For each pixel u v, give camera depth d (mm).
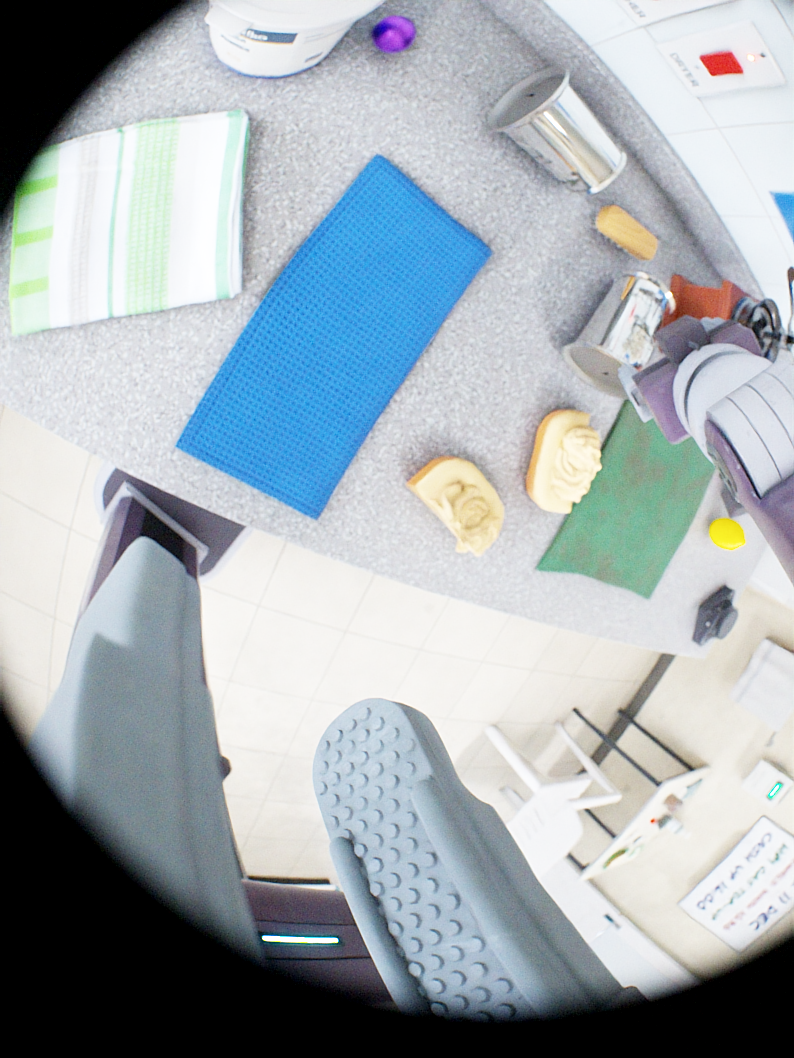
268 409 411
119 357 322
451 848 55
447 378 506
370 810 69
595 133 409
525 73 432
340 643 1584
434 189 433
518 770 1945
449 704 1963
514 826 1788
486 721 2134
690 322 325
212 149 293
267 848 1656
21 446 840
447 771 73
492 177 460
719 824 2044
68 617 1009
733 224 580
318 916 148
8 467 822
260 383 400
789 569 195
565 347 539
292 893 154
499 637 1992
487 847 59
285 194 361
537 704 2303
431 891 53
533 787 1861
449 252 458
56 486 932
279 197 359
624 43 370
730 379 266
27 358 266
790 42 253
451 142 423
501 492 588
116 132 237
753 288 671
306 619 1488
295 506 449
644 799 2446
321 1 210
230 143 296
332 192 383
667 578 859
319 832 1798
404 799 67
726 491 346
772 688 2175
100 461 1002
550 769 2632
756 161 438
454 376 510
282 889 153
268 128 328
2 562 843
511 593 648
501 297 511
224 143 295
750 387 227
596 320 531
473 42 389
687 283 641
